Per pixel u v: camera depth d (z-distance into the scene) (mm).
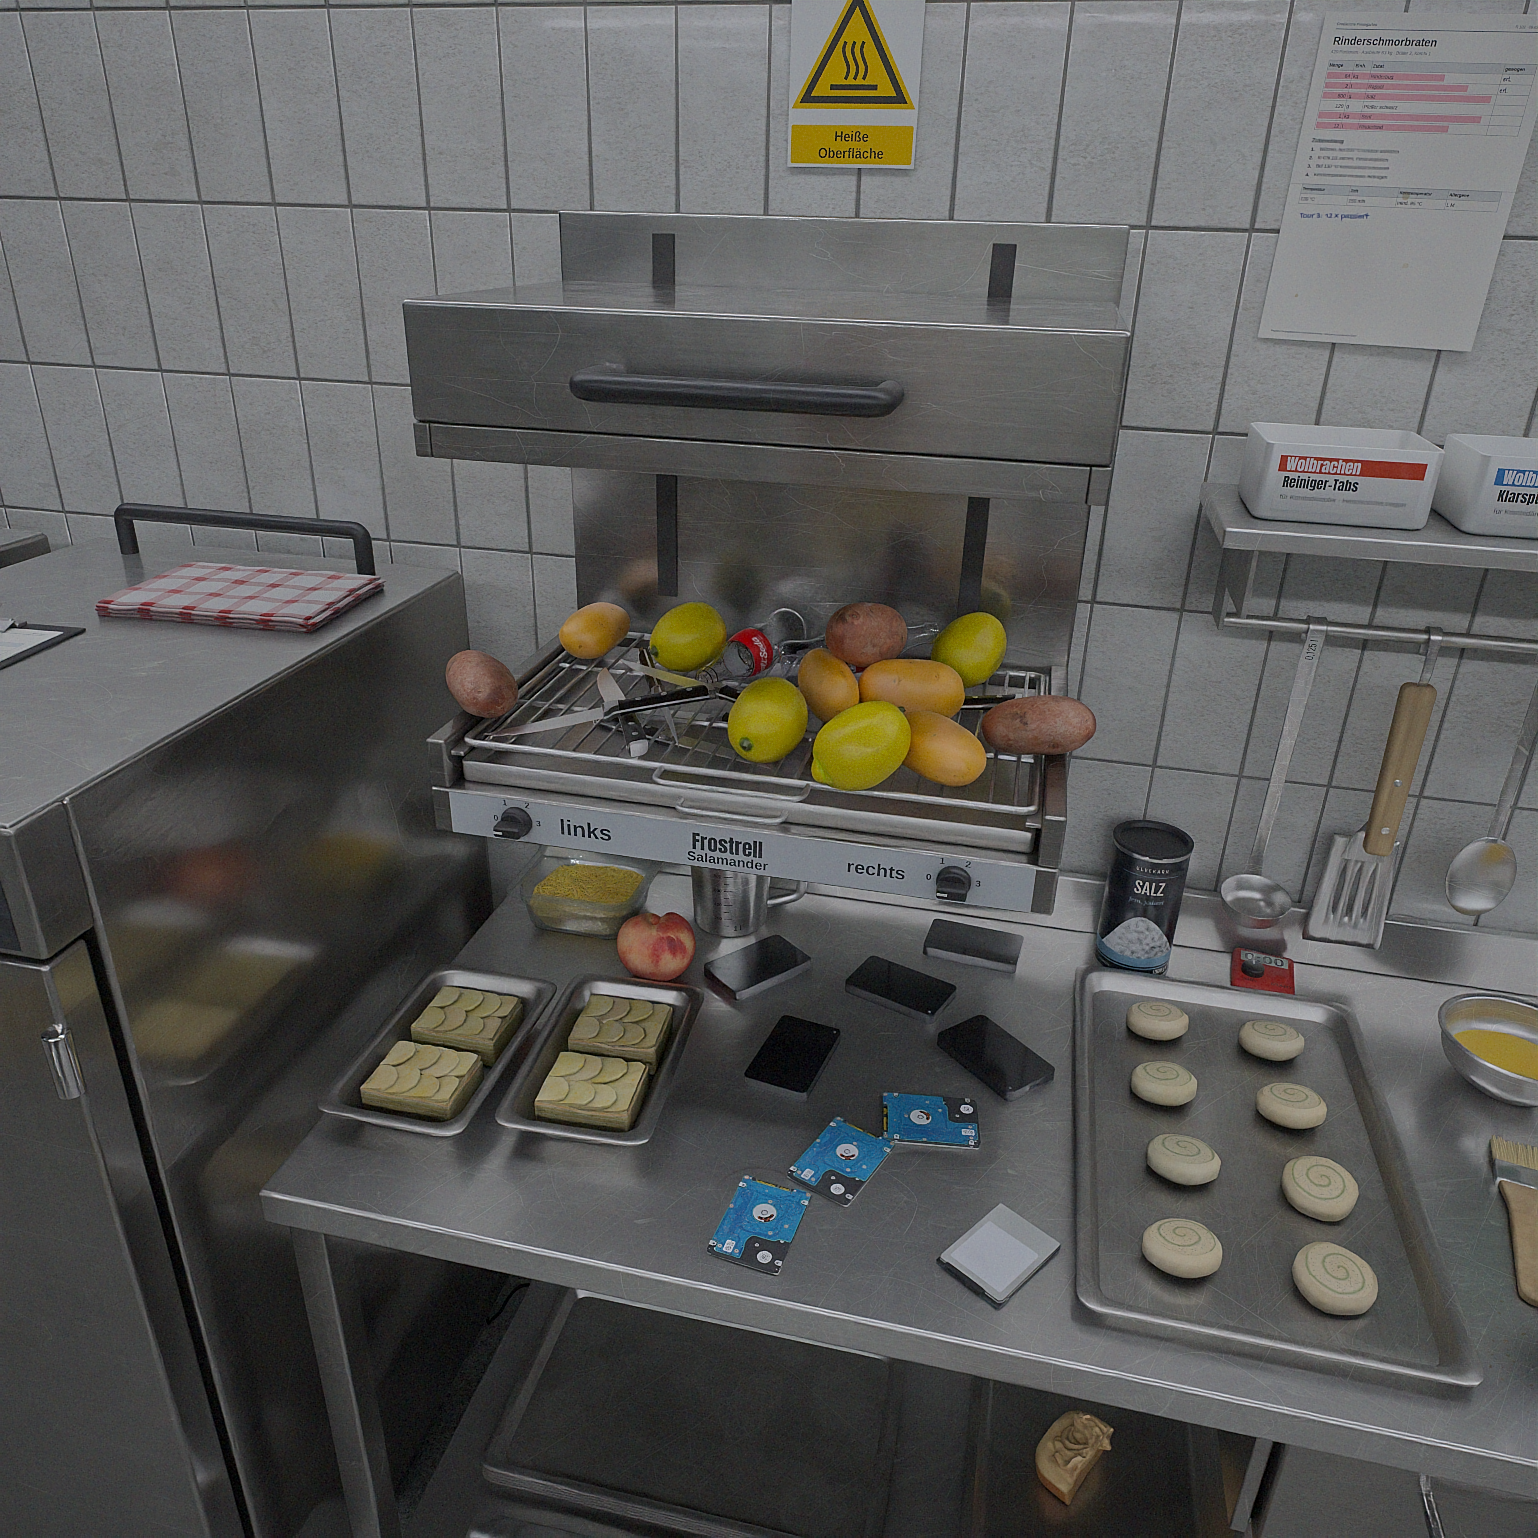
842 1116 1241
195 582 1361
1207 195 1219
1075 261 1174
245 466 1609
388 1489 1374
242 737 1105
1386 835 1360
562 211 1268
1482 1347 1002
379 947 1403
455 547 1587
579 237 1274
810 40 1240
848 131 1267
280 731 1162
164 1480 1184
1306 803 1461
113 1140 1005
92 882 943
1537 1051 1331
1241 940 1525
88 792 927
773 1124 1228
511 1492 1546
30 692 1090
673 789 1103
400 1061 1238
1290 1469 987
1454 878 1387
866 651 1174
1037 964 1503
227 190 1454
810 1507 1514
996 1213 1115
